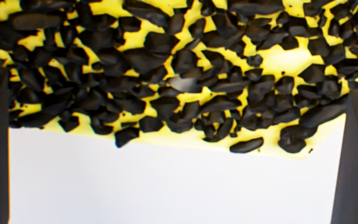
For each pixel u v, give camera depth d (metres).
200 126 0.228
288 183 0.282
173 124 0.227
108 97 0.215
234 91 0.219
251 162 0.268
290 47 0.203
